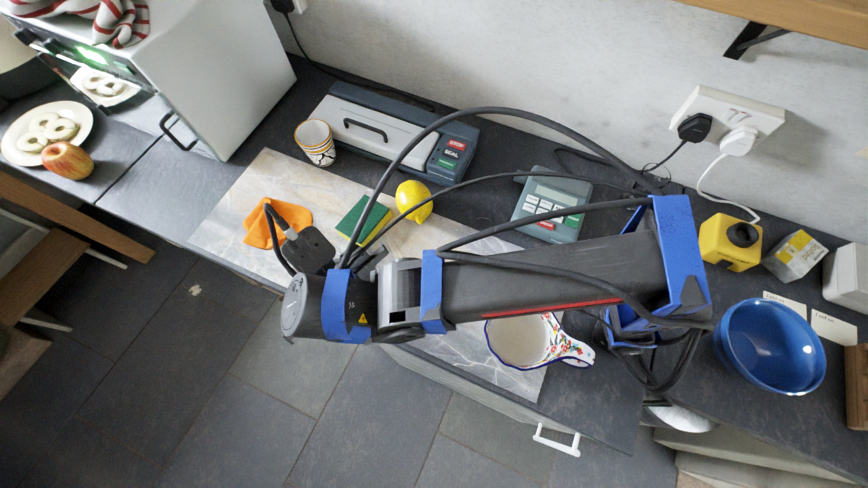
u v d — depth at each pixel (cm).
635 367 65.5
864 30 30.9
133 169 83.0
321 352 152.5
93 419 141.0
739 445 99.5
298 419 141.6
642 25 58.9
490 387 63.9
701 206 80.1
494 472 134.7
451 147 78.3
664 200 28.6
